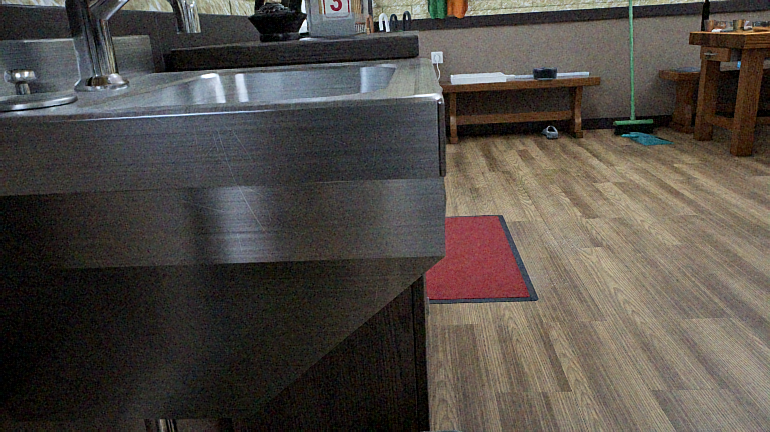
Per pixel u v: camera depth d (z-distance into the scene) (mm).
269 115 345
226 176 358
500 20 4413
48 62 526
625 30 4408
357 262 374
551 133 4338
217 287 390
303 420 972
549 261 2193
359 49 780
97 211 371
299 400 961
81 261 383
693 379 1446
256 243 372
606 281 2002
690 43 3939
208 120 347
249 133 349
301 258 374
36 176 364
